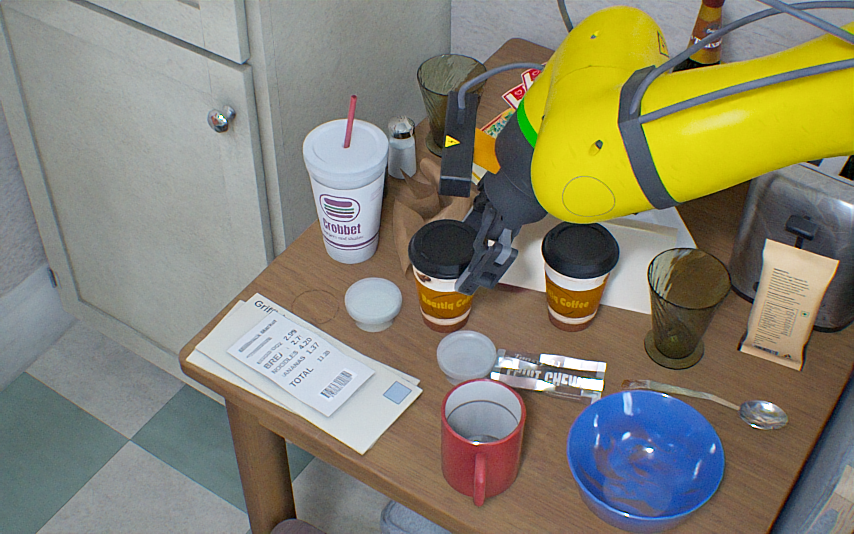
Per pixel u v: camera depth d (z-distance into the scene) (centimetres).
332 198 134.1
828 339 133.7
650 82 93.3
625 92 94.3
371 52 167.7
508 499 119.1
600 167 94.1
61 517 204.3
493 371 129.7
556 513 117.9
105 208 191.0
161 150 170.5
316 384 128.8
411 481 120.8
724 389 128.8
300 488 209.1
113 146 177.7
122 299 207.6
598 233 129.6
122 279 202.8
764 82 85.2
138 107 167.1
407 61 177.7
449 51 188.2
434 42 182.6
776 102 87.5
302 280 140.8
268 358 130.9
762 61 89.9
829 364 131.1
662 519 109.1
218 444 215.8
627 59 101.0
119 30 157.0
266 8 142.1
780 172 125.4
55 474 210.8
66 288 217.0
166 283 194.2
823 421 125.5
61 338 233.9
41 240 220.0
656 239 132.0
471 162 113.6
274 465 147.5
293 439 136.8
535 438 124.5
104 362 229.5
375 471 121.7
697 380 129.7
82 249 205.0
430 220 141.3
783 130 87.9
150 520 204.2
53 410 221.1
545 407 127.3
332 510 205.8
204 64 150.6
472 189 151.9
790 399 127.6
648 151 91.8
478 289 139.6
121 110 170.2
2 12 173.2
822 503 101.2
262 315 136.1
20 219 212.7
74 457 213.5
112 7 154.7
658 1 160.3
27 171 197.7
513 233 120.5
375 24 165.4
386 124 180.2
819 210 123.8
